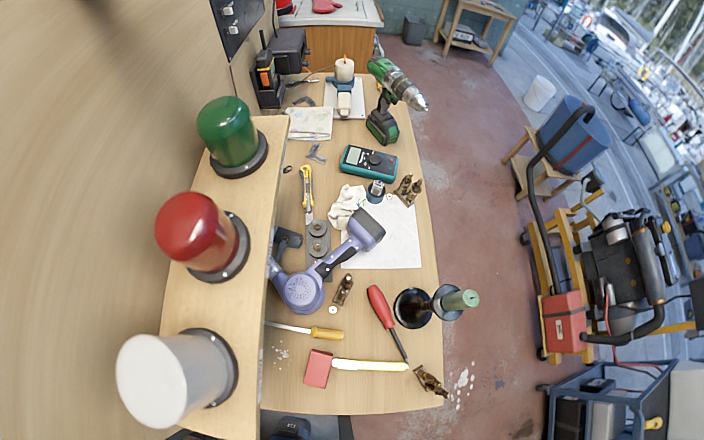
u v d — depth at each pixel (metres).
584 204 0.939
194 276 0.230
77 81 0.102
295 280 0.420
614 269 0.703
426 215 0.582
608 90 3.021
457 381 1.036
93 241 0.135
